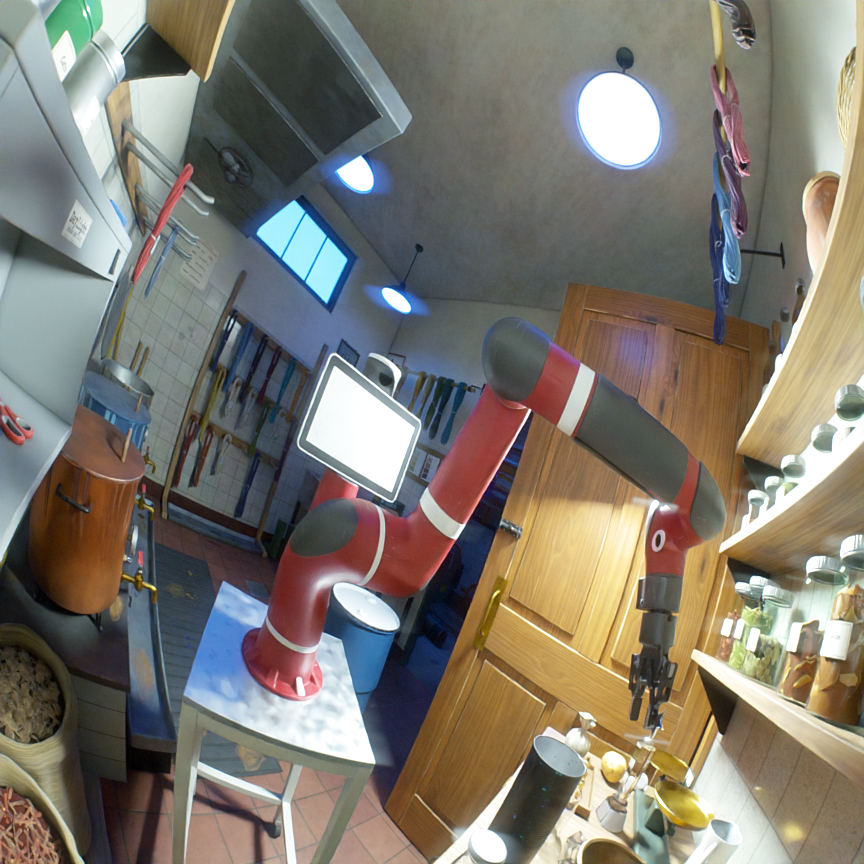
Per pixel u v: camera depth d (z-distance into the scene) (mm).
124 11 161
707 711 630
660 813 396
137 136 459
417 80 1571
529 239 2329
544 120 1447
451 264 3164
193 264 2139
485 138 1756
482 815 434
